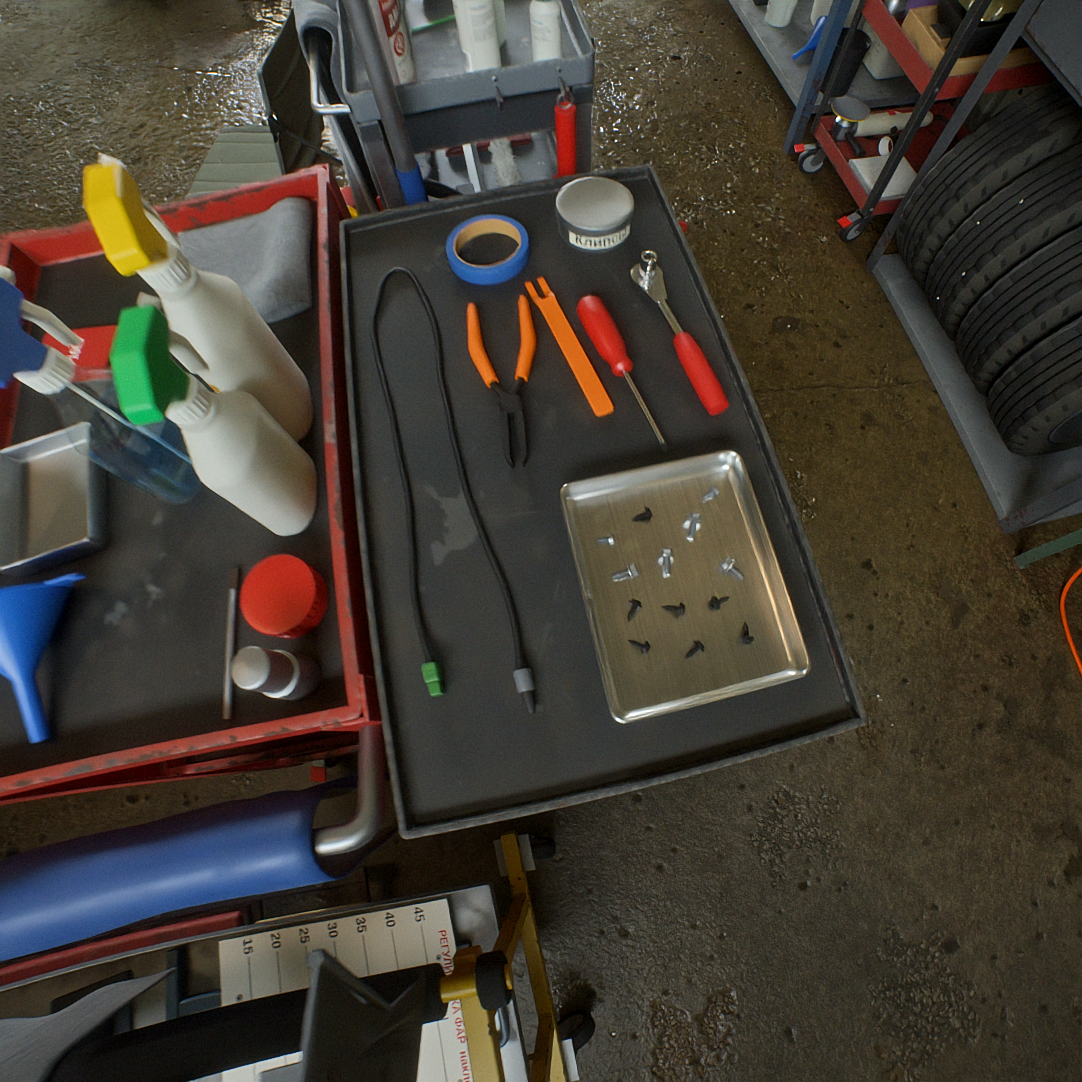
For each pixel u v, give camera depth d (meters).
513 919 0.877
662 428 0.559
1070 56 0.971
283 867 0.425
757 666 0.481
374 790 0.464
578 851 1.189
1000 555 1.391
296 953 0.845
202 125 1.999
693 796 1.223
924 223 1.340
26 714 0.475
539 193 0.672
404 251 0.641
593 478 0.510
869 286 1.679
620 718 0.444
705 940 1.125
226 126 1.992
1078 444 1.382
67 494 0.569
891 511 1.433
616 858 1.183
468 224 0.628
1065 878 1.145
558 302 0.611
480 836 1.200
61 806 1.214
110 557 0.548
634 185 0.673
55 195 1.884
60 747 0.487
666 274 0.624
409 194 0.777
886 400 1.542
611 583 0.506
